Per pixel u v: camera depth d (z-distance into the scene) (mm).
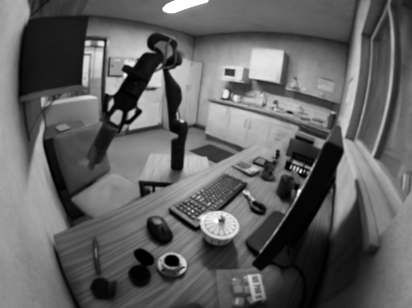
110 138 409
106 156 1163
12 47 164
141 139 3212
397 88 396
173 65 706
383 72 1004
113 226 478
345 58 1863
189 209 601
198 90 4022
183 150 1060
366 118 934
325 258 436
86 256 339
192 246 469
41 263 182
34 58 309
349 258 269
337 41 1839
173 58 628
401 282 60
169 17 2369
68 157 827
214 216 504
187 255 435
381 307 62
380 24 432
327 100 2321
